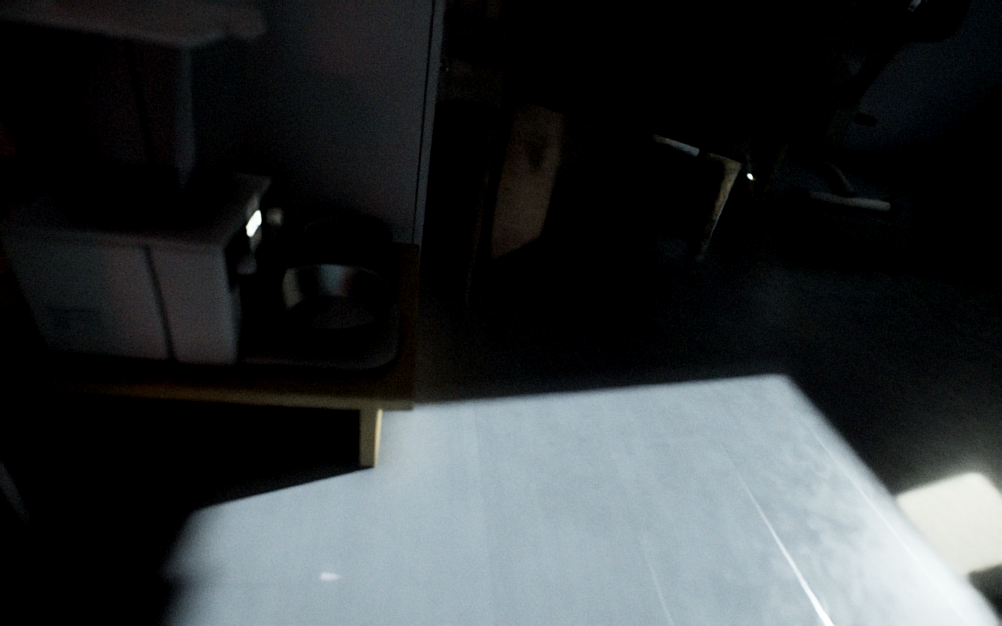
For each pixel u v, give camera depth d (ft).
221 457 2.021
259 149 2.615
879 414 2.993
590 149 6.606
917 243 5.109
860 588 1.993
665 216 5.292
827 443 2.697
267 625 1.551
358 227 2.676
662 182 6.334
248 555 1.718
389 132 2.633
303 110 2.531
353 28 2.353
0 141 2.471
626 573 1.890
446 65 4.392
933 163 9.948
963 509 2.448
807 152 7.050
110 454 1.948
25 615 1.464
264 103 2.494
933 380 3.421
